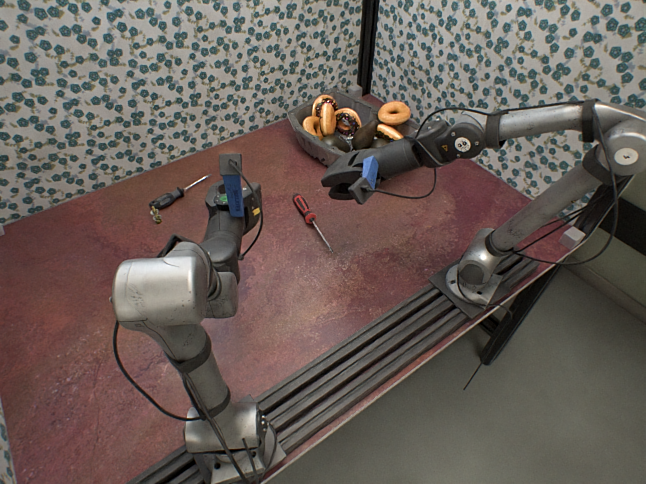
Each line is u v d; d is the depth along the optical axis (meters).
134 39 1.036
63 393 0.829
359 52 1.479
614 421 1.506
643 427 1.492
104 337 0.910
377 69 1.498
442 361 1.659
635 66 0.852
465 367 1.642
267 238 1.101
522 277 0.986
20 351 0.889
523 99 1.085
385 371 0.826
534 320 1.782
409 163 0.783
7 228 1.127
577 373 1.625
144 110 1.162
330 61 1.434
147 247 1.081
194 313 0.378
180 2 1.045
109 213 1.164
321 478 1.386
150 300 0.369
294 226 1.130
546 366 1.644
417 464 1.413
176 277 0.373
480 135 0.678
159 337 0.418
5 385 0.839
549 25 0.954
